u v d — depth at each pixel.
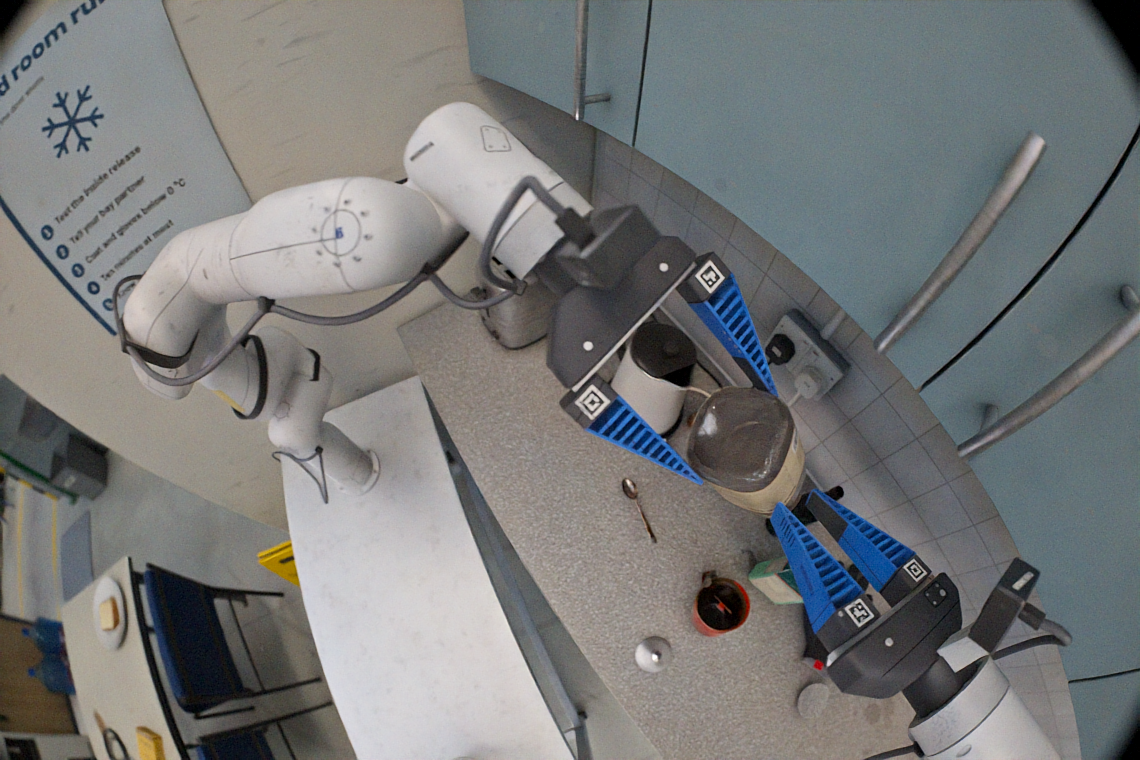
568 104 0.393
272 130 0.436
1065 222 0.069
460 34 0.482
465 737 0.574
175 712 0.960
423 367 0.890
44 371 0.330
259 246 0.195
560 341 0.267
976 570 0.394
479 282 0.803
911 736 0.137
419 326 0.951
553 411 0.836
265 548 1.485
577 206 0.239
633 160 0.766
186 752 0.507
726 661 0.584
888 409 0.511
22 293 0.223
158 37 0.184
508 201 0.183
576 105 0.324
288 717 0.907
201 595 0.891
